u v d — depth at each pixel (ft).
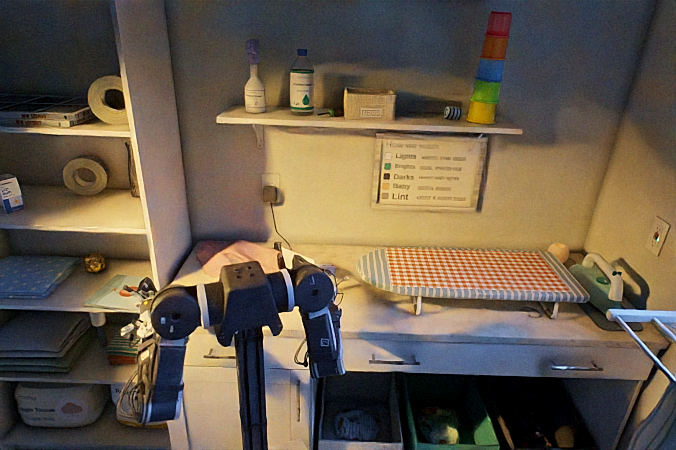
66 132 4.352
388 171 5.743
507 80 5.299
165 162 5.122
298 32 5.091
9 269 5.635
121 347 5.869
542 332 4.595
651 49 4.999
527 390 6.909
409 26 5.060
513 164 5.730
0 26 5.023
